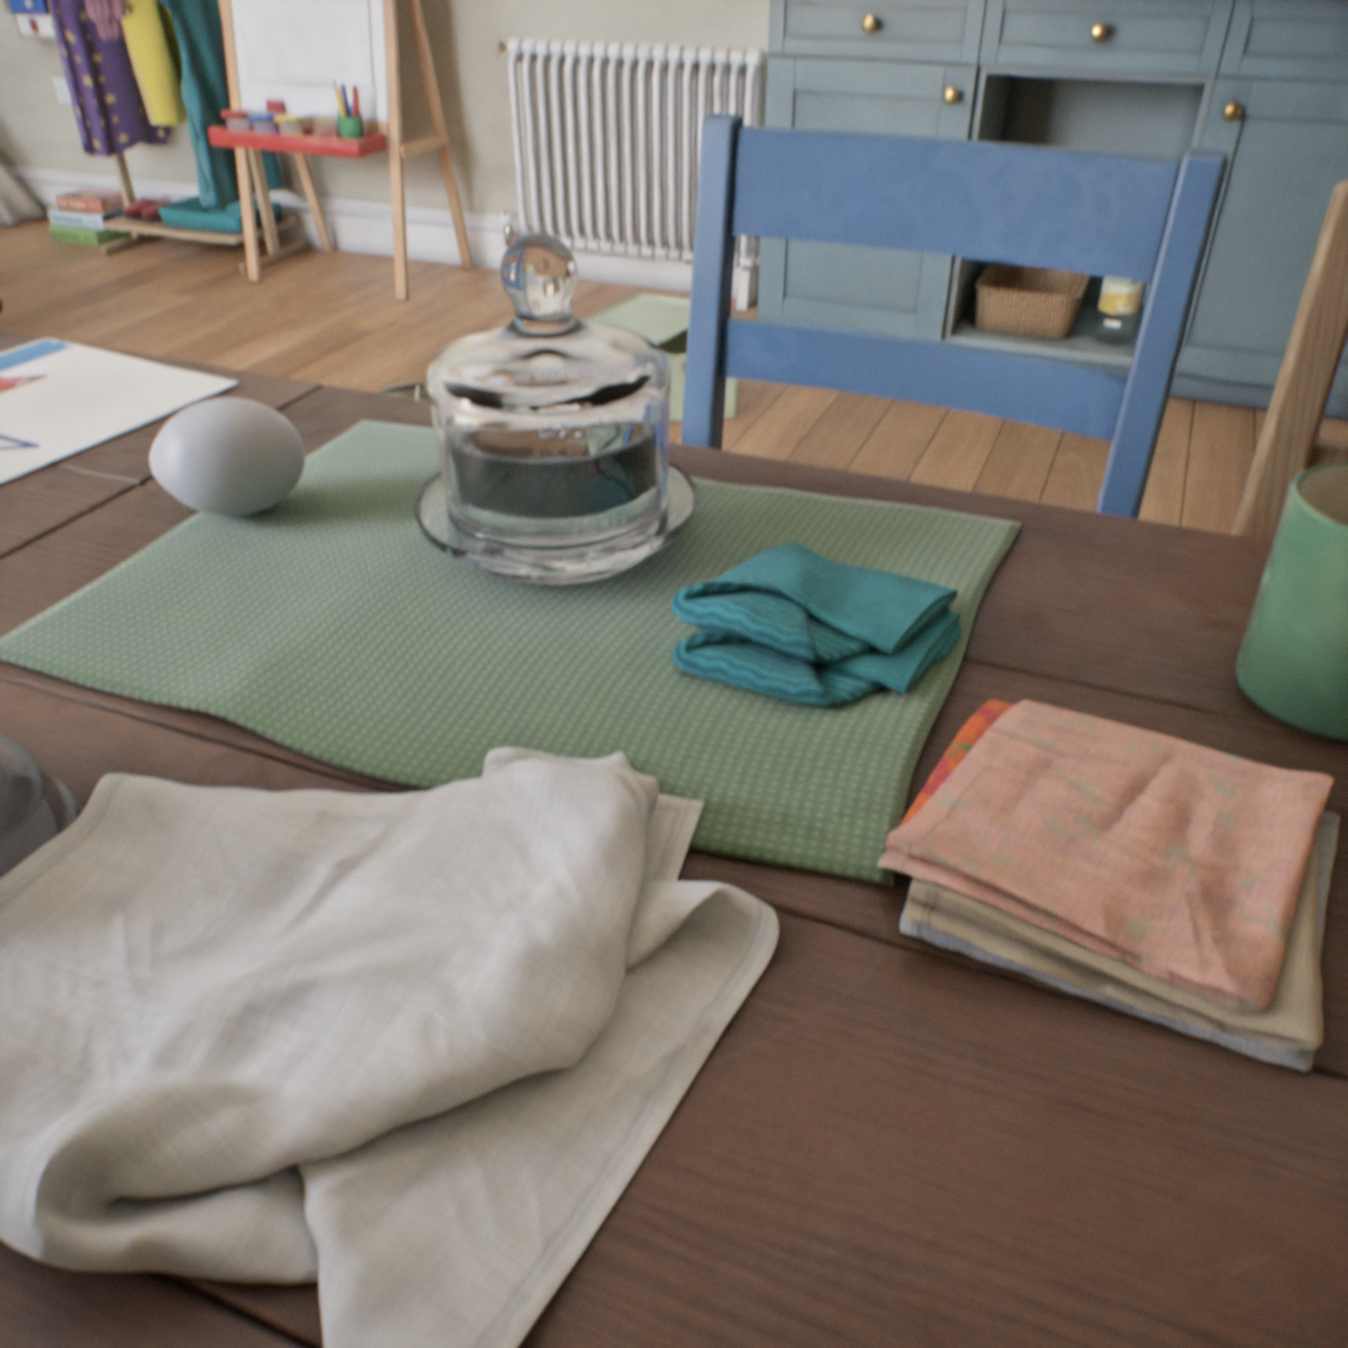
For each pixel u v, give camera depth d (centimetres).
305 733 46.9
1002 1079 33.6
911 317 290.4
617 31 326.3
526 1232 29.3
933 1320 27.9
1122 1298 28.3
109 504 65.2
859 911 39.1
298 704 48.5
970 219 82.3
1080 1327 27.8
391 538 61.3
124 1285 28.7
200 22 344.3
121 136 378.6
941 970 37.0
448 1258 28.4
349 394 79.4
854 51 263.3
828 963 37.2
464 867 38.3
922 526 62.1
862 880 40.4
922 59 258.7
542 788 39.7
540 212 364.9
